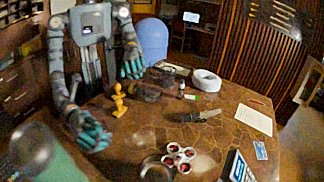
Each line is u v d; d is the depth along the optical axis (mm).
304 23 831
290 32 1017
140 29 1352
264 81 1529
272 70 1419
